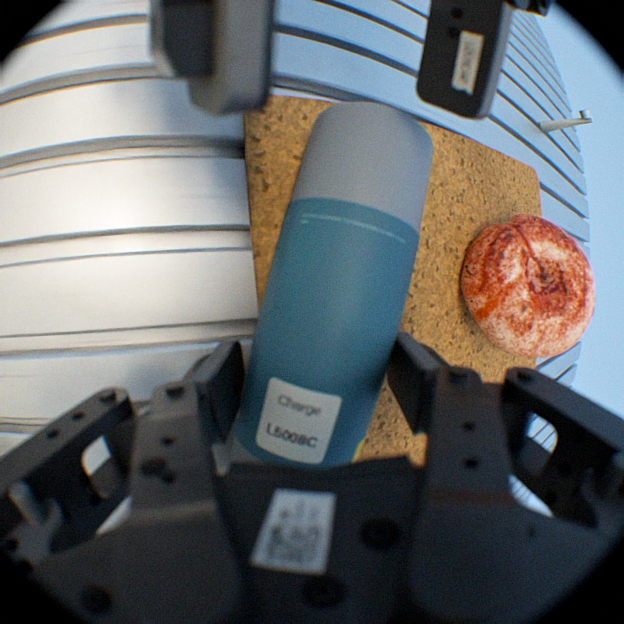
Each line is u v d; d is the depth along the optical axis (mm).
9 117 63
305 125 120
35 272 85
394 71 139
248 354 129
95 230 95
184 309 115
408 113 150
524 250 142
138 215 102
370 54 136
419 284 159
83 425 50
